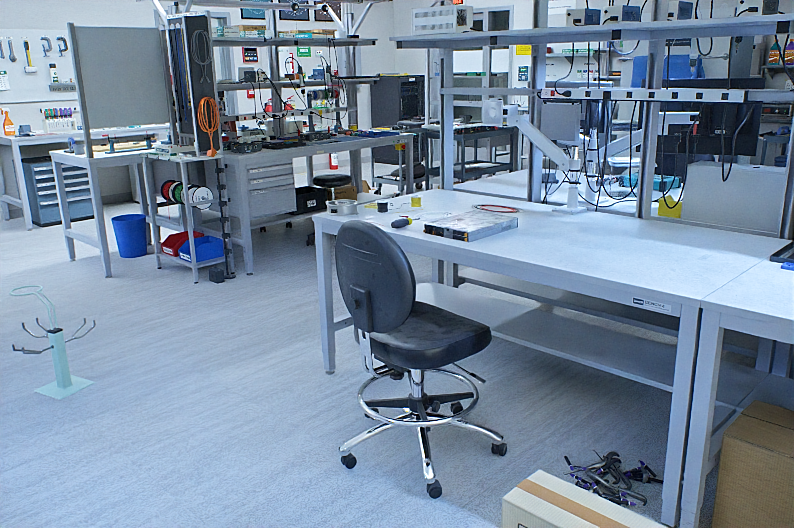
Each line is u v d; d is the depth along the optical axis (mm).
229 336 3967
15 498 2509
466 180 7528
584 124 3173
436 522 2327
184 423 3010
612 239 2686
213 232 5316
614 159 3481
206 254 5049
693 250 2509
